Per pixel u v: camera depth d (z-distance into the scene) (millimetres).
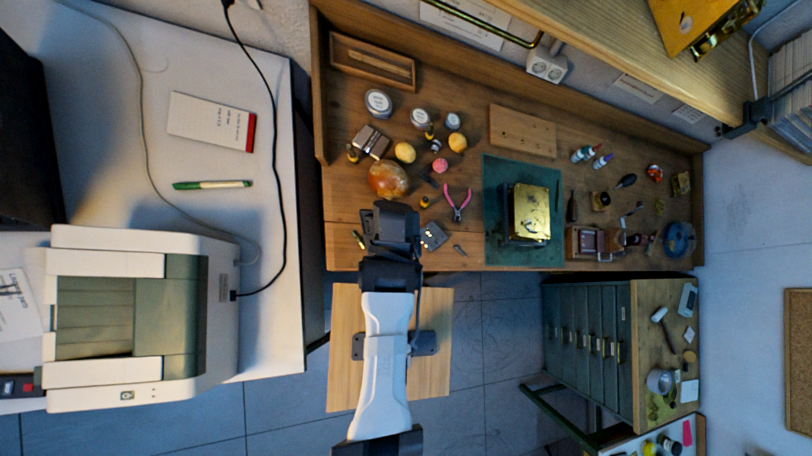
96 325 472
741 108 650
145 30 577
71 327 456
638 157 1101
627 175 1030
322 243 1308
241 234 650
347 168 622
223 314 590
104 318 477
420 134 698
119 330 487
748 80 666
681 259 1245
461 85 749
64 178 529
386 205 378
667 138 1107
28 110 481
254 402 1194
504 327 1776
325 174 603
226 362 603
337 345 601
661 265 1175
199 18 594
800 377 955
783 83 685
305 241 863
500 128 789
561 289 1624
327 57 603
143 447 1042
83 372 454
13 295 503
